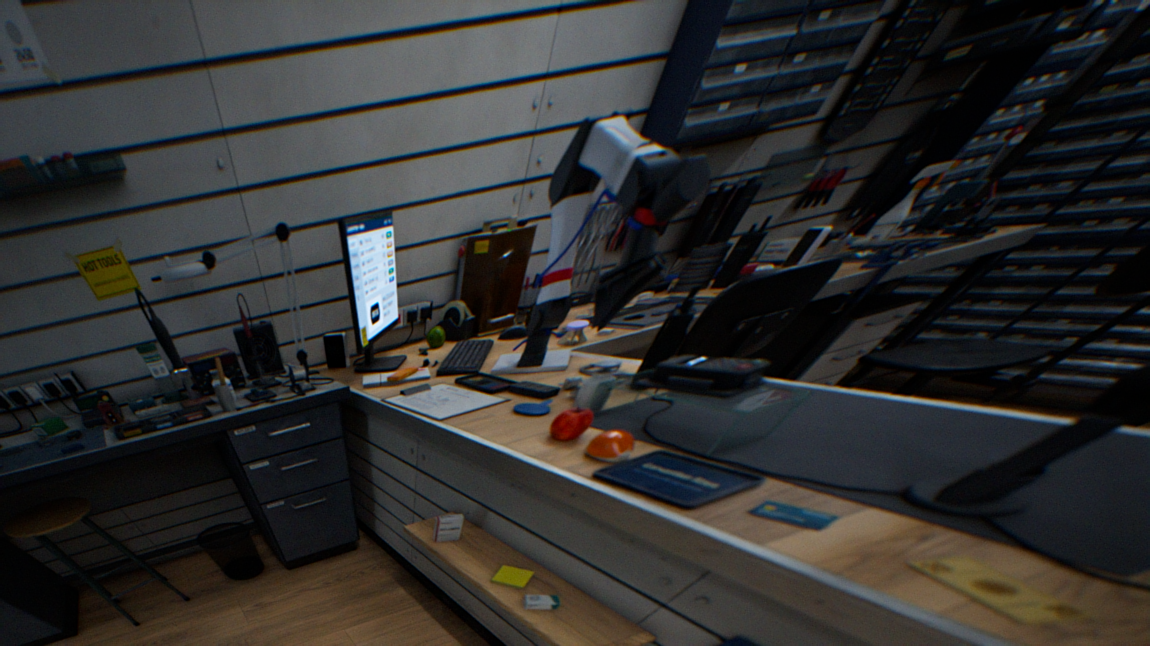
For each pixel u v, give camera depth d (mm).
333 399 1084
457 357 1157
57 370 1180
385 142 1000
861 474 524
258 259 1114
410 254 1225
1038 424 544
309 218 1076
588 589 766
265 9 787
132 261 1038
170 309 1145
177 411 1072
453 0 851
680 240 1470
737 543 471
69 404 1268
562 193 777
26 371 1164
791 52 1028
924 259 1268
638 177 646
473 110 1003
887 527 453
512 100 1011
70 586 1872
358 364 1308
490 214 1205
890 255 1217
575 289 1499
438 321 1431
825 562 430
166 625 1645
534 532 818
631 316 1241
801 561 437
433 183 1099
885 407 636
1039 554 396
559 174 764
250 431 1097
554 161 1146
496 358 1163
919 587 390
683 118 1071
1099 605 349
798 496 515
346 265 921
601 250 1406
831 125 1289
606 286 740
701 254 1298
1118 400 351
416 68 914
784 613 488
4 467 999
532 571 844
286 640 1479
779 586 452
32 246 953
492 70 955
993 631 347
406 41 877
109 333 1146
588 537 697
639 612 686
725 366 571
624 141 661
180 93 838
